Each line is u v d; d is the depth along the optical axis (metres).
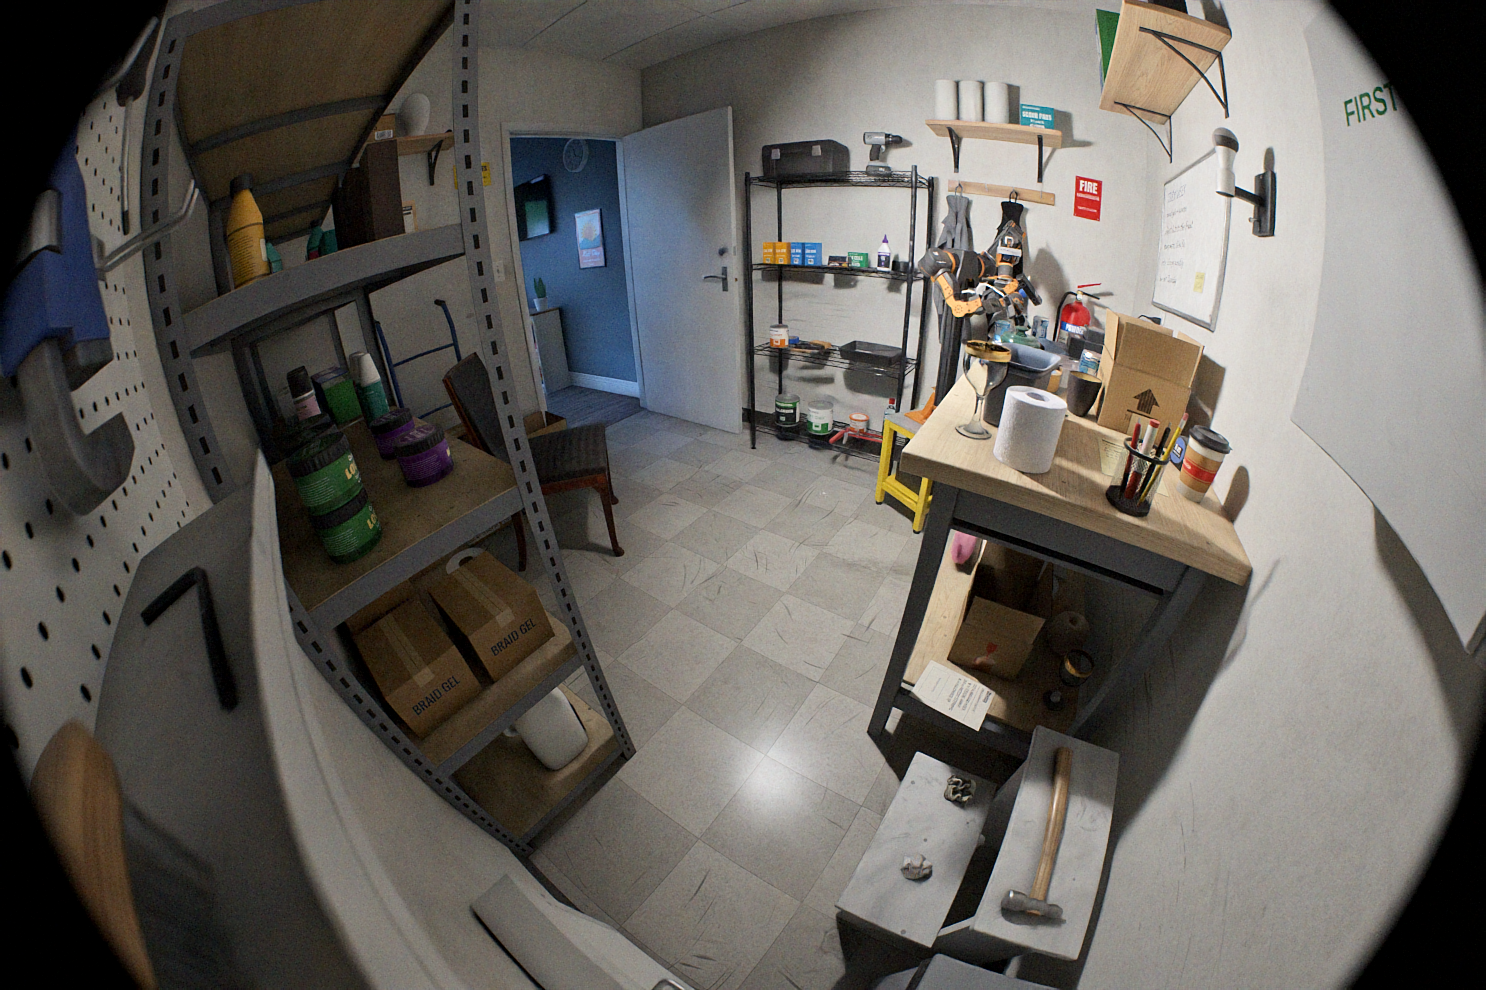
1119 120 1.060
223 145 0.267
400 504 0.627
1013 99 1.300
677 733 1.231
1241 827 0.219
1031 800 0.557
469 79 0.347
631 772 1.119
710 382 2.910
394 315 1.697
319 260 0.316
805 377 2.736
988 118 1.330
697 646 1.517
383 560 0.503
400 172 1.401
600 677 0.958
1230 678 0.386
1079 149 1.260
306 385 0.695
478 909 0.292
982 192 1.634
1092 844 0.462
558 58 1.702
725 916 0.787
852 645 1.496
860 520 2.122
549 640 0.904
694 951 0.710
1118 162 1.180
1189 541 0.474
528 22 1.231
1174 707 0.523
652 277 2.778
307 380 0.697
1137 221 1.269
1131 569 0.597
